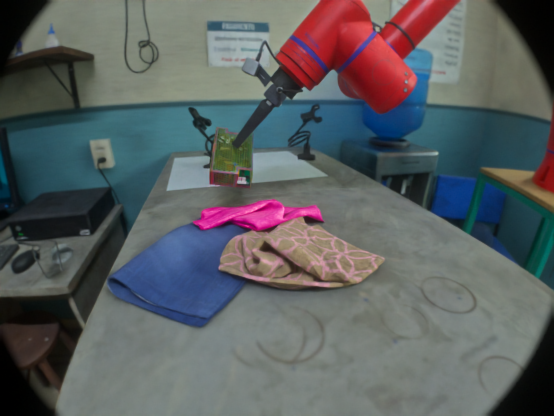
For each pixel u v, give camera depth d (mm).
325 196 656
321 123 1240
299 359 253
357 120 1275
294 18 1035
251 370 242
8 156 830
